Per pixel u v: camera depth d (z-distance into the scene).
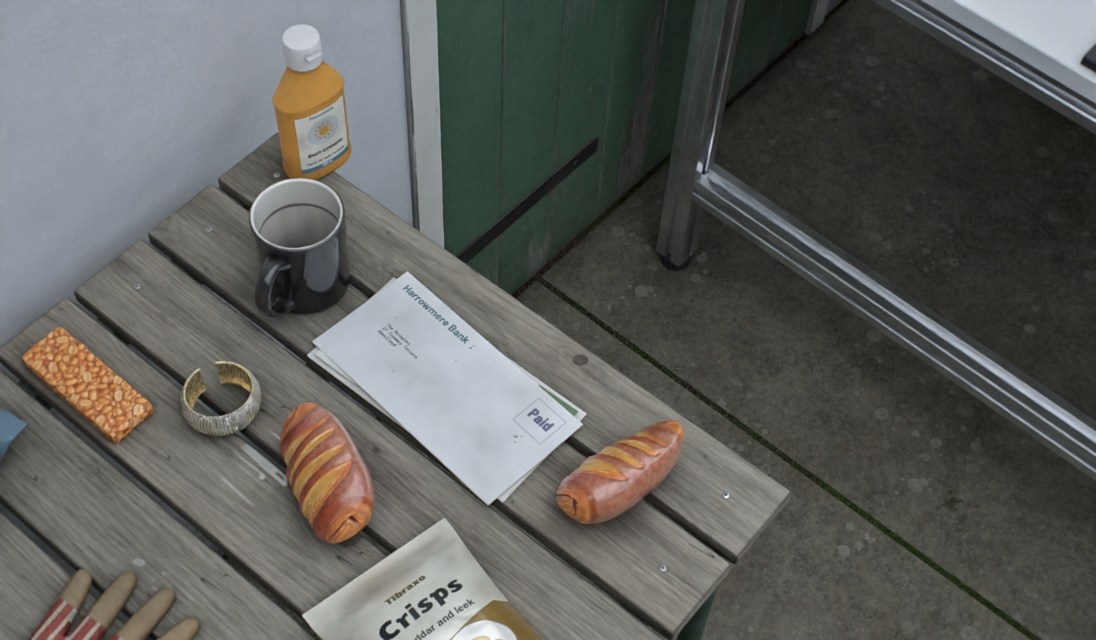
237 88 1.413
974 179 2.383
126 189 1.371
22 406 1.244
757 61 2.446
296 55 1.270
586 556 1.185
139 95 1.310
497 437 1.239
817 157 2.397
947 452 2.093
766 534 2.011
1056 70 1.503
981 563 1.997
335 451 1.162
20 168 1.247
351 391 1.268
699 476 1.231
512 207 2.035
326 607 1.139
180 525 1.188
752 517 1.211
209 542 1.909
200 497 1.202
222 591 1.157
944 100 2.479
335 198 1.263
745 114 2.445
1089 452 1.843
